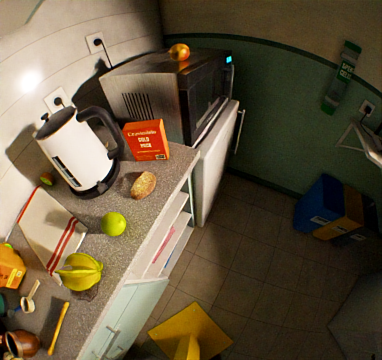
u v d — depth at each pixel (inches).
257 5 13.27
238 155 49.32
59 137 9.54
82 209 14.65
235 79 29.43
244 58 24.27
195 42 25.17
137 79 14.44
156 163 17.15
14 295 8.57
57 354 5.93
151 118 19.11
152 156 16.77
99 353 11.42
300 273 36.85
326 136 27.65
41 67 10.40
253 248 43.43
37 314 8.05
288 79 23.26
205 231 47.79
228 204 52.09
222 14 17.54
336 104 18.65
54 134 9.12
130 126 13.75
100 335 10.93
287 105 28.12
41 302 8.93
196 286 39.08
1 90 7.09
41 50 8.88
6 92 7.85
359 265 32.12
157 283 25.88
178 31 23.85
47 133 8.69
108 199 15.09
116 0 11.65
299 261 38.94
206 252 44.25
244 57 24.07
